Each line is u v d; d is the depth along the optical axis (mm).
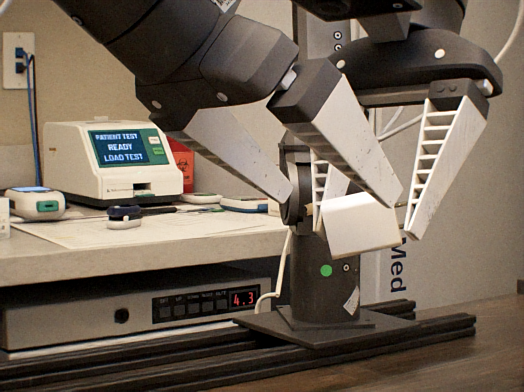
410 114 1703
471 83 581
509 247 1871
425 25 612
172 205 1913
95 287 1570
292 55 493
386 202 536
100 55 2193
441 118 584
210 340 959
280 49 491
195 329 1587
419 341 992
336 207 583
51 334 1453
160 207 1867
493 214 1838
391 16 599
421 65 599
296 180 945
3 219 1493
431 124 592
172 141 1983
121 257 1442
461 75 592
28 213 1618
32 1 2094
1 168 2065
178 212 1808
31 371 858
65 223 1639
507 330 1055
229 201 1824
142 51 501
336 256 589
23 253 1370
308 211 953
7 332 1416
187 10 500
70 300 1474
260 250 1577
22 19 2085
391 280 1709
